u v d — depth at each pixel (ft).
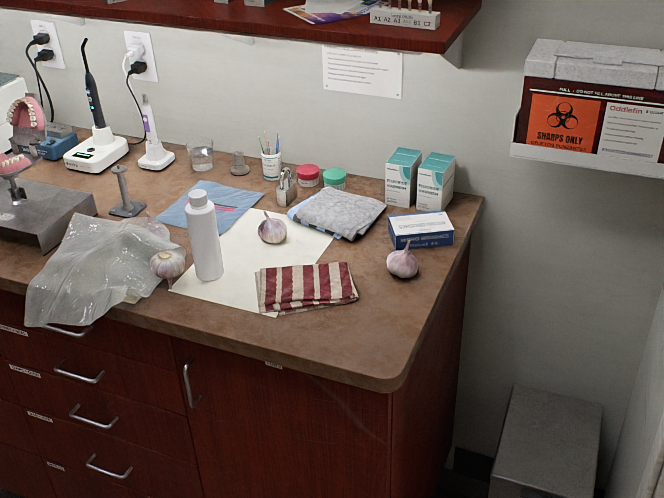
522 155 4.198
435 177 4.581
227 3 4.246
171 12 4.132
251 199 4.917
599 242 4.749
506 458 4.919
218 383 4.159
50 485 5.736
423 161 4.672
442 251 4.367
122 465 5.115
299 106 5.079
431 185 4.626
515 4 4.146
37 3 4.437
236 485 4.675
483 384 5.825
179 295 4.086
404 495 4.627
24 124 4.629
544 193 4.712
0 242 4.596
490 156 4.718
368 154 5.072
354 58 4.710
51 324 4.497
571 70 3.848
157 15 4.146
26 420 5.309
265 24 3.911
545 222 4.823
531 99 4.398
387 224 4.636
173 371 4.275
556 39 4.163
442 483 6.422
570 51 3.936
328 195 4.757
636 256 4.701
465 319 5.535
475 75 4.463
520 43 4.253
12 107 4.561
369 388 3.563
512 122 4.534
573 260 4.896
